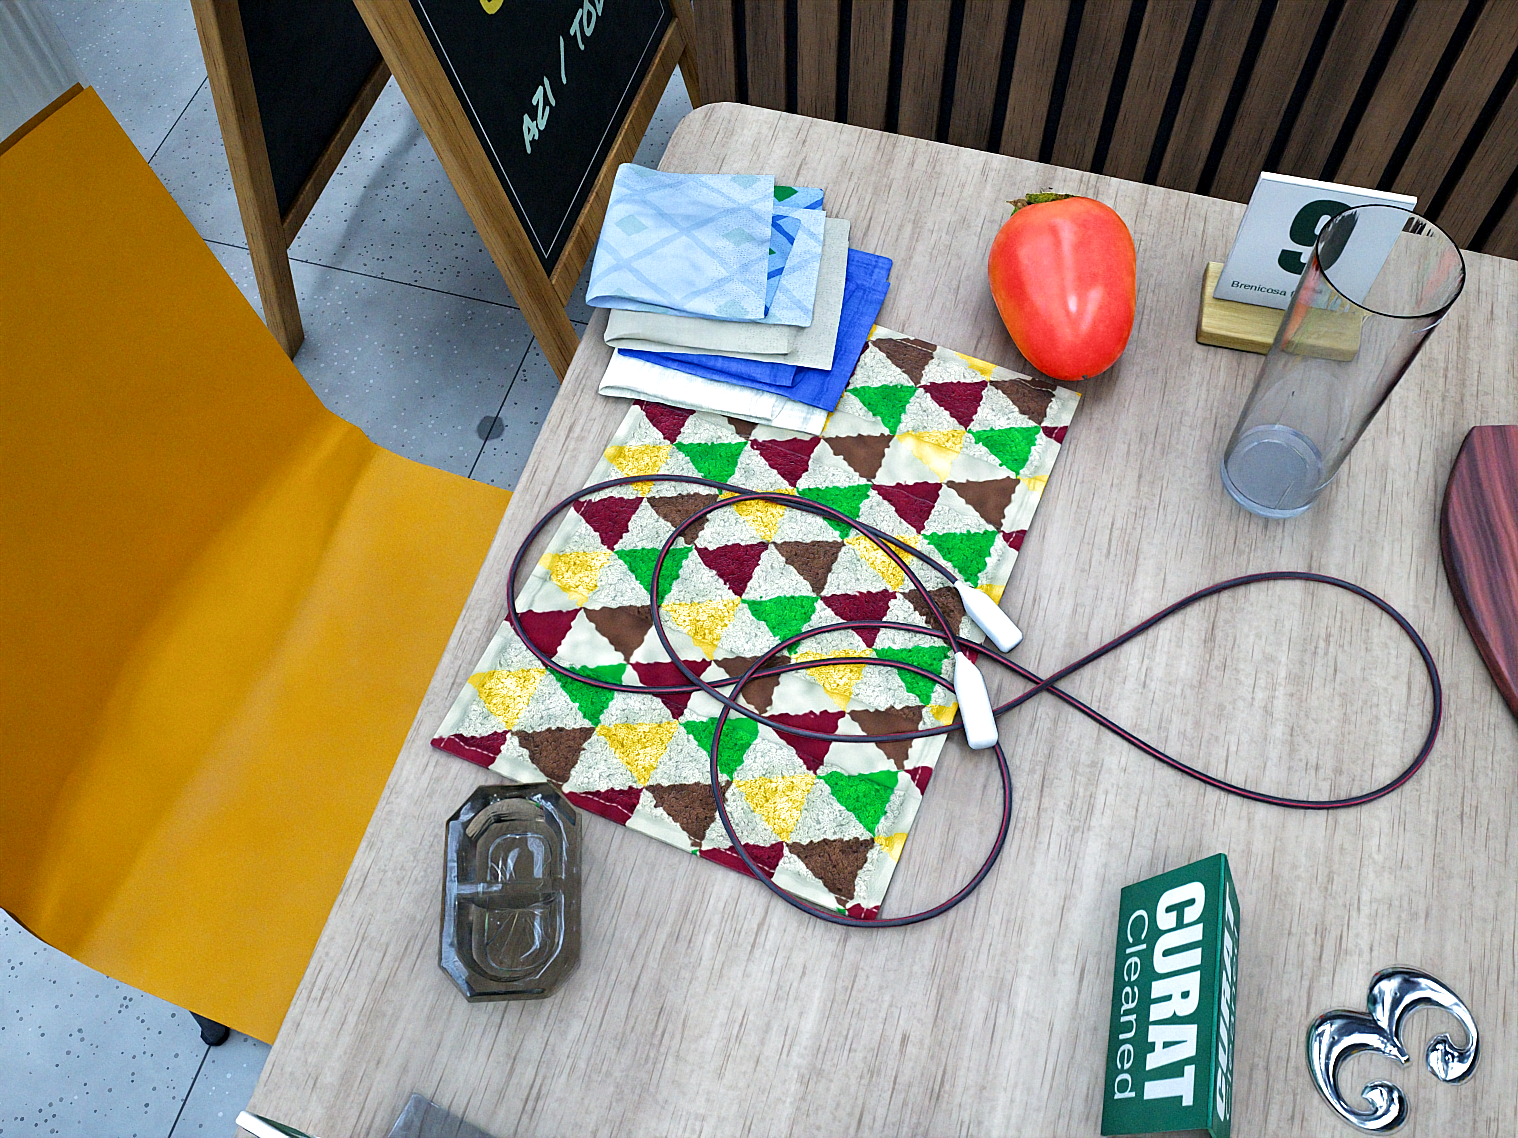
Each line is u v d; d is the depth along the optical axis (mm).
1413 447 686
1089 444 690
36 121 731
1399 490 674
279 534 971
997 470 678
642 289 704
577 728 617
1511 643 621
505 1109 545
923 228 758
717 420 695
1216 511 670
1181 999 515
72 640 846
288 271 1531
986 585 648
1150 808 599
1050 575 655
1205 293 720
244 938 865
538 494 681
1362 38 1098
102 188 771
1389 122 1159
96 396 818
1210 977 502
